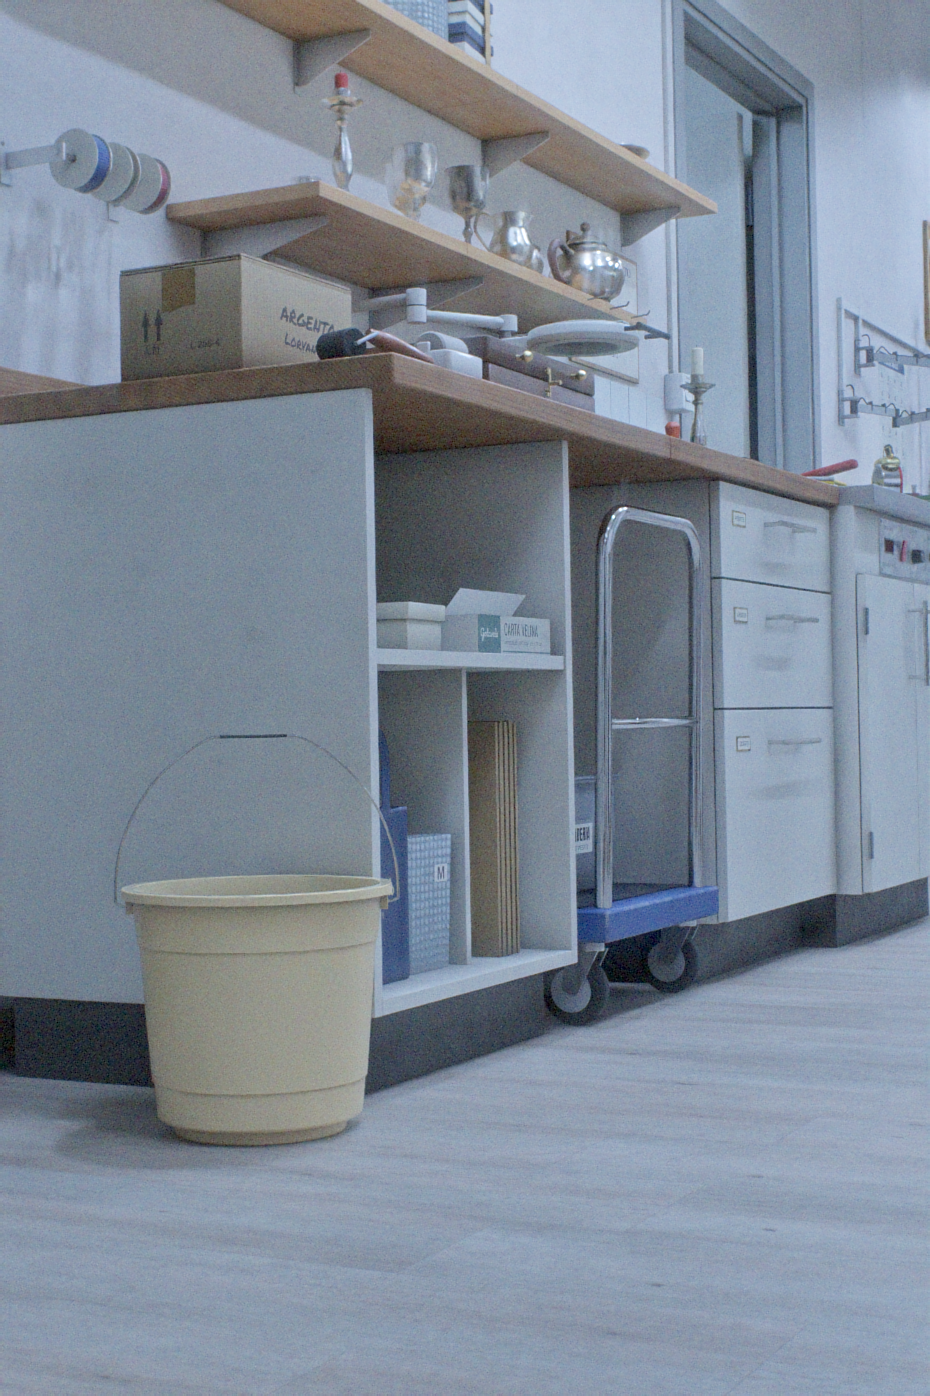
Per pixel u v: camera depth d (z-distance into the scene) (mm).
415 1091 2433
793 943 3806
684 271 4847
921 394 6732
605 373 4430
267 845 2411
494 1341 1454
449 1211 1839
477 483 2891
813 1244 1703
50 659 2559
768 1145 2095
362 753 2353
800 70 5685
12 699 2586
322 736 2377
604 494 3410
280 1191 1929
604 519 2933
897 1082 2436
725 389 5735
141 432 2498
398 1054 2490
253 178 3228
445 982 2504
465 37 3547
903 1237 1721
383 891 2188
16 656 2583
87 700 2532
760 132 5757
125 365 2518
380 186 3585
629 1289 1580
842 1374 1368
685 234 4859
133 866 2499
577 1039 2802
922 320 6765
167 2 3034
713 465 3237
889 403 6391
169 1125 2254
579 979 2911
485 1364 1403
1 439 2597
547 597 2841
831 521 3830
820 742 3630
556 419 2720
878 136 6356
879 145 6363
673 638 3352
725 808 3310
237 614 2432
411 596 2939
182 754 2231
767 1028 2869
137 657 2498
